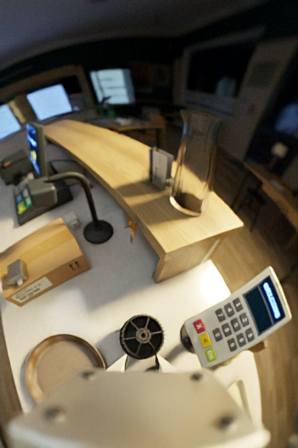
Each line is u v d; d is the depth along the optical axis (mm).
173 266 320
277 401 545
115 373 72
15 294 415
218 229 216
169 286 377
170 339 345
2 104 1344
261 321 123
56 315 442
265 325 117
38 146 329
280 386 580
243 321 144
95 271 445
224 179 1316
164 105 1600
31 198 279
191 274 367
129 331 334
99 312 411
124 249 439
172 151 1729
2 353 1514
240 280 1040
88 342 369
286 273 779
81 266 422
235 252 1107
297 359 525
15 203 618
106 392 54
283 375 595
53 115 2081
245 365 259
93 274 444
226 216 215
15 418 1295
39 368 409
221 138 1290
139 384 57
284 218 807
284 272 797
